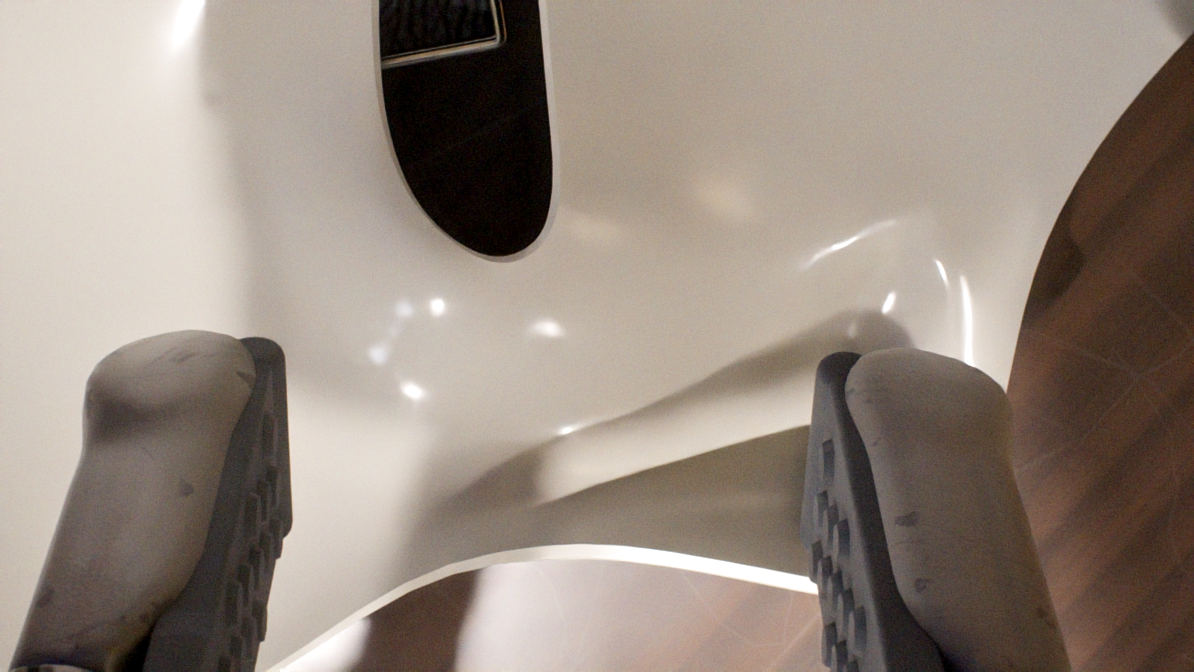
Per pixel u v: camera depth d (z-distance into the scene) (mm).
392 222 210
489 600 242
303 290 218
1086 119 219
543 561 242
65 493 218
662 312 217
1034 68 218
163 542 140
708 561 215
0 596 215
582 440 221
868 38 218
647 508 223
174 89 219
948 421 153
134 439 149
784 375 230
